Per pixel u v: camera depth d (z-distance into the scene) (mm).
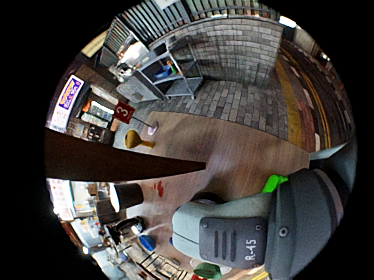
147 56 480
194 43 567
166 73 833
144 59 518
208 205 54
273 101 853
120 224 130
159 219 238
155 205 255
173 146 277
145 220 256
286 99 774
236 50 536
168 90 1321
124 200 190
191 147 257
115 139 2135
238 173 202
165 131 303
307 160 128
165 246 200
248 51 478
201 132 257
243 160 205
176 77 791
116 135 2164
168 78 825
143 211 268
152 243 197
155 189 267
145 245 194
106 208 1112
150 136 327
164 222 230
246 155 205
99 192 1135
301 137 632
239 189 192
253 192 178
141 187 293
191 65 761
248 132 215
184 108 1272
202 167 198
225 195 200
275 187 119
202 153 243
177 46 434
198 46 612
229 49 556
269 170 176
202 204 57
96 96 1560
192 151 253
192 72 1172
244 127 221
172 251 186
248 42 353
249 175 192
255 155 197
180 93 1182
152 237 227
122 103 171
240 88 1054
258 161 192
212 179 219
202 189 221
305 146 586
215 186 213
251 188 183
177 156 265
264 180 176
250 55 521
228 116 1026
